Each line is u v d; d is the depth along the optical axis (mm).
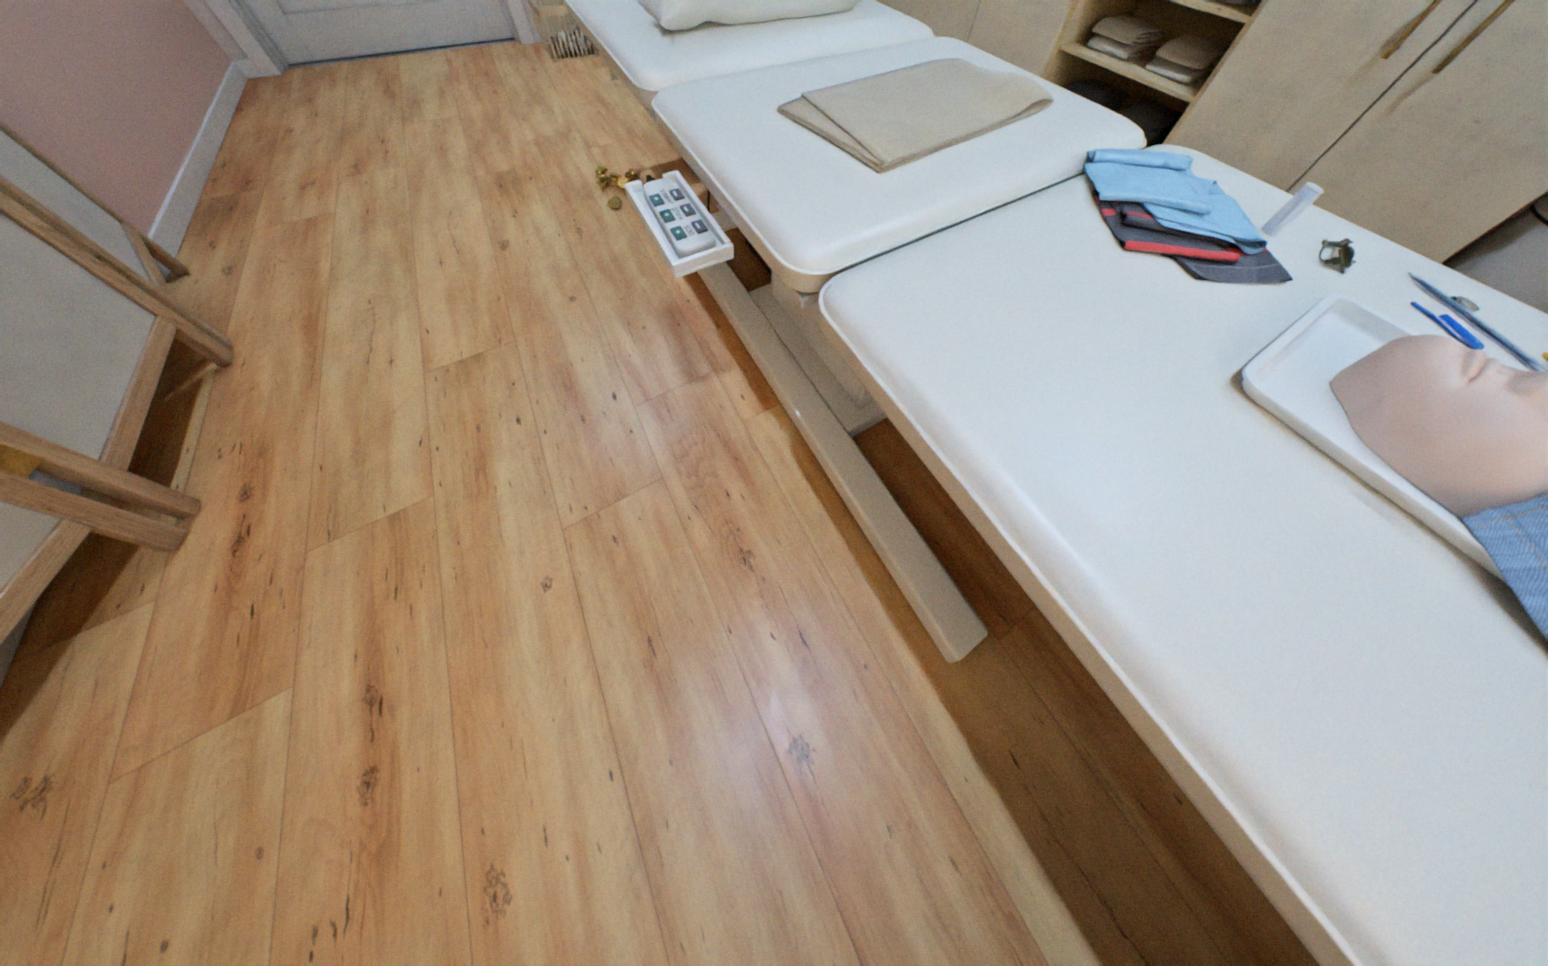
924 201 580
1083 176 654
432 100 1940
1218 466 355
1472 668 276
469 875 580
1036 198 602
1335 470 358
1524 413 319
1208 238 528
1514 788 241
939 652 760
